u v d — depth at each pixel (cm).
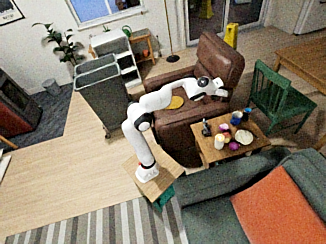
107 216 167.5
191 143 183.1
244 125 141.7
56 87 322.3
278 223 83.6
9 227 178.2
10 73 312.8
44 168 220.4
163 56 352.8
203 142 138.3
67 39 265.5
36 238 165.9
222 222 111.8
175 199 166.5
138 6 293.8
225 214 114.1
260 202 93.3
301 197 81.0
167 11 297.6
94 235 158.6
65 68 329.9
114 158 210.9
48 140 252.7
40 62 311.2
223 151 130.0
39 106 287.5
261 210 91.8
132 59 282.8
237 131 131.8
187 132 164.7
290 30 319.4
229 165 118.1
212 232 109.5
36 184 206.8
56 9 260.2
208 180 114.1
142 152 117.2
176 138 168.3
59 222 172.0
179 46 349.0
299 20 298.8
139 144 113.3
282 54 165.9
